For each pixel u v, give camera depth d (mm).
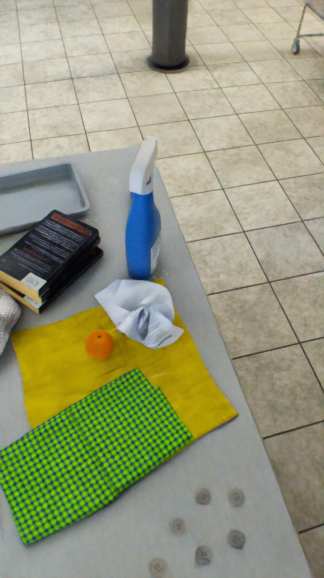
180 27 2689
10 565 538
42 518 566
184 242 877
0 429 642
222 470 622
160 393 682
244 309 1803
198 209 2141
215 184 2255
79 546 556
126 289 761
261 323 1766
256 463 630
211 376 707
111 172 993
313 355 1690
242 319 1773
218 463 627
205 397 684
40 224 803
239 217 2120
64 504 578
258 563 553
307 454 1466
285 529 578
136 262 760
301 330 1755
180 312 777
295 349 1702
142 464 608
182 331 729
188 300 793
